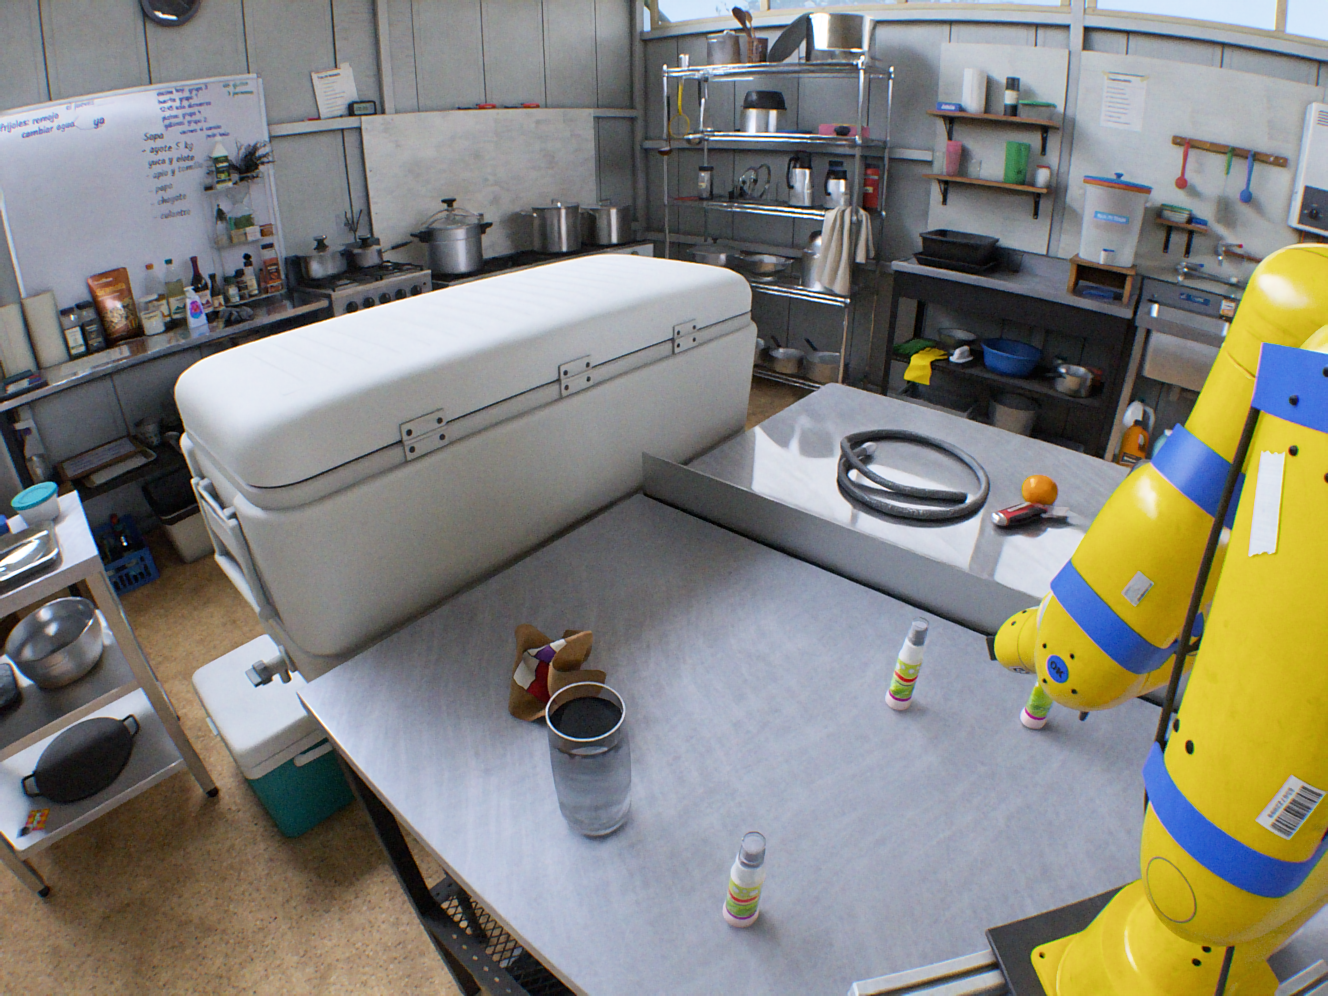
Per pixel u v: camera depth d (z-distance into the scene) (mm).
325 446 691
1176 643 311
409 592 838
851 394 1472
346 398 711
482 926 1257
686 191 4299
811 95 3466
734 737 648
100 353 2127
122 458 2225
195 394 770
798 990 418
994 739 618
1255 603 176
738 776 604
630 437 1085
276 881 1308
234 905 1236
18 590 1020
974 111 2782
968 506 1003
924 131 3144
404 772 607
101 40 1893
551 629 801
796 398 3880
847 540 865
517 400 888
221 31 2243
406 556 814
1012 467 1149
